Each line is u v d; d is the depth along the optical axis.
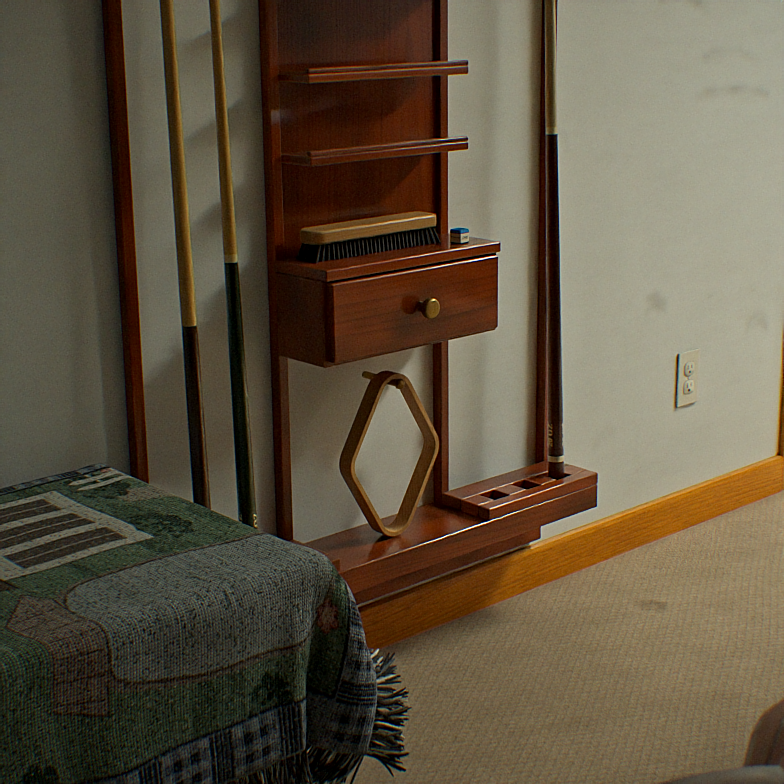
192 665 1.609
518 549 2.823
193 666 1.610
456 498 2.594
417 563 2.442
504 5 2.530
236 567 1.693
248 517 2.231
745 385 3.235
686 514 3.153
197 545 1.764
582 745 2.263
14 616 1.568
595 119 2.741
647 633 2.653
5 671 1.456
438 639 2.638
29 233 2.012
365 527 2.519
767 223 3.175
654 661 2.542
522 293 2.697
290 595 1.685
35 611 1.580
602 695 2.422
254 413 2.332
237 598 1.635
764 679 2.471
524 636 2.646
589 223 2.785
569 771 2.189
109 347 2.131
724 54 2.964
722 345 3.149
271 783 1.722
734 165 3.057
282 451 2.357
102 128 2.057
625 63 2.768
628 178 2.837
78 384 2.108
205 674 1.623
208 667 1.624
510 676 2.493
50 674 1.491
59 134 2.014
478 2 2.488
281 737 1.714
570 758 2.225
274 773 1.720
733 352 3.181
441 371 2.564
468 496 2.600
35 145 1.993
